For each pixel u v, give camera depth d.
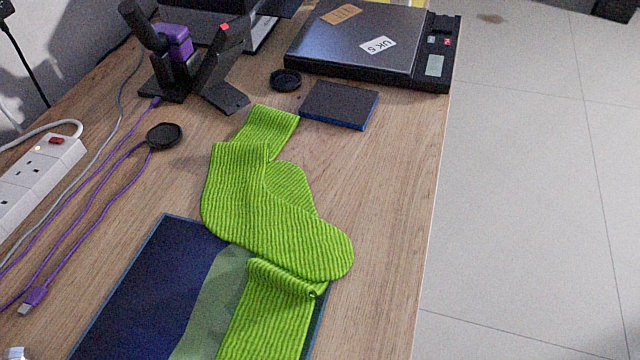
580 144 1.731
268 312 0.499
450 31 0.872
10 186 0.608
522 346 1.199
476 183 1.601
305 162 0.670
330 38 0.845
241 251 0.561
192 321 0.498
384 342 0.481
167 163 0.673
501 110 1.880
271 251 0.549
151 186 0.642
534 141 1.747
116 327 0.495
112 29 0.922
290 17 0.816
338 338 0.485
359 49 0.817
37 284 0.536
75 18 0.824
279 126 0.714
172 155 0.685
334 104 0.744
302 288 0.483
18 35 0.719
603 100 1.915
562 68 2.083
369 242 0.570
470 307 1.278
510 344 1.203
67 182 0.650
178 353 0.474
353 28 0.870
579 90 1.966
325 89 0.773
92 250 0.568
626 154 1.690
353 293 0.522
